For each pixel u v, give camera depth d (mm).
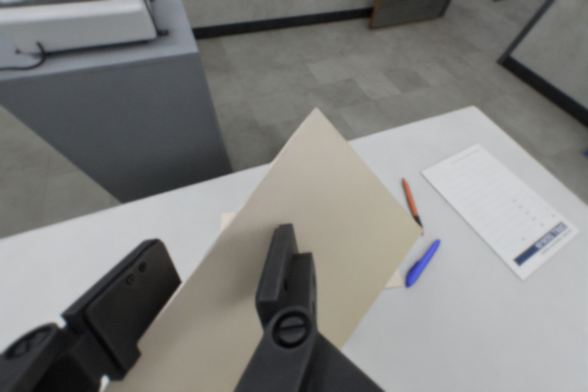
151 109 750
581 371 381
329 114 1738
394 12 2400
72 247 424
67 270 404
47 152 1391
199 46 2075
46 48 582
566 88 1912
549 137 1780
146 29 628
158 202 481
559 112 1951
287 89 1854
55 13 544
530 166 608
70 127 699
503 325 408
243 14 2107
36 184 1279
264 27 2264
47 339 64
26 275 395
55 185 1284
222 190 507
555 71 1942
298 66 2025
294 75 1955
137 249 96
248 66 1974
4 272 395
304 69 2009
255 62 2011
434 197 536
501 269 460
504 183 569
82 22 569
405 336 389
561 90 1942
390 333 390
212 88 1795
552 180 588
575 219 533
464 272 451
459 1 3022
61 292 386
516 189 562
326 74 1994
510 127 1808
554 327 412
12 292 381
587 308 433
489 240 487
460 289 434
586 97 1826
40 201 1231
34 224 1167
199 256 432
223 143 992
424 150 610
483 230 498
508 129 1794
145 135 818
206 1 1928
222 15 2051
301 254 88
